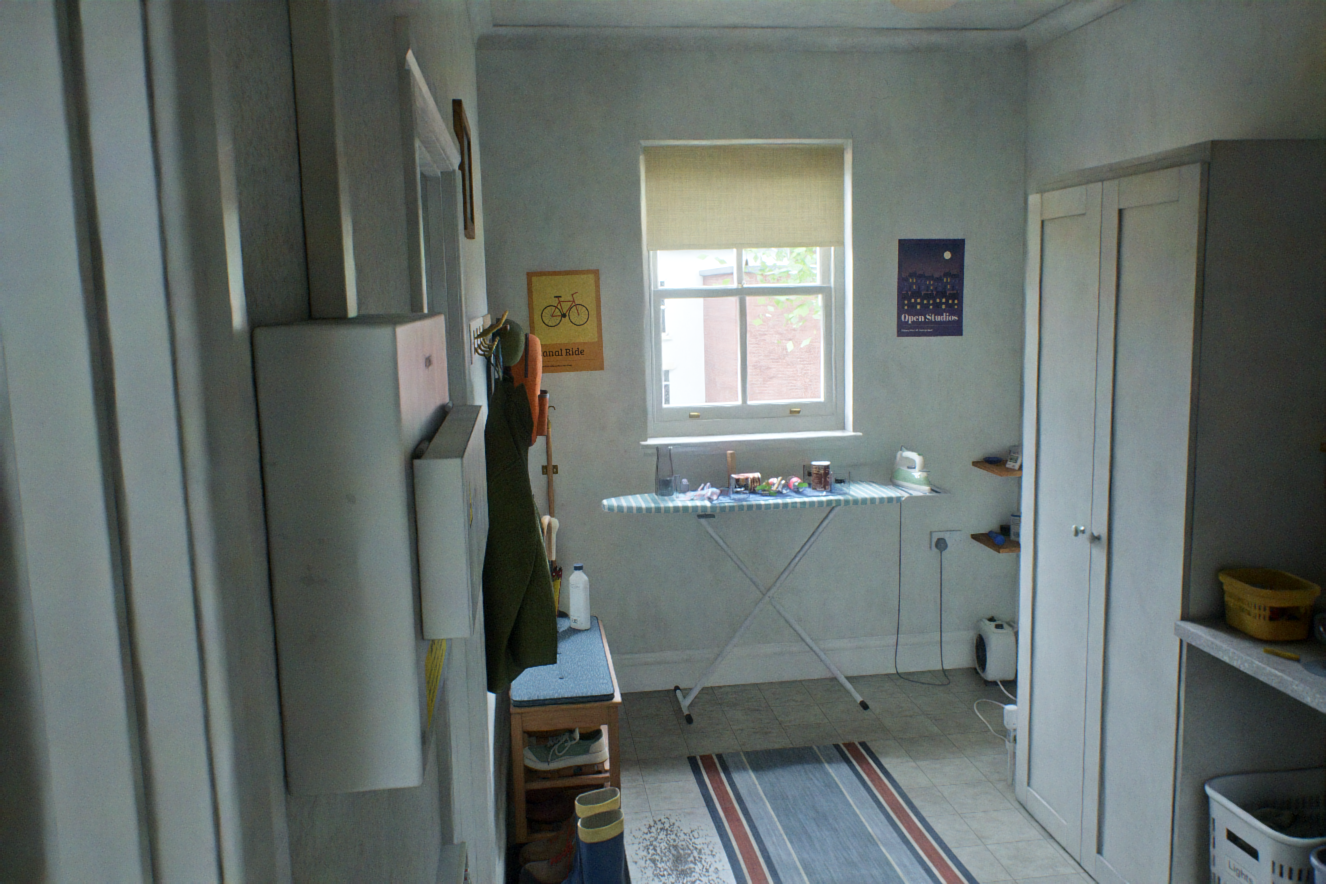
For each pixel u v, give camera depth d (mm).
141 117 412
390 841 973
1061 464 3173
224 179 452
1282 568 2625
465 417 800
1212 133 3326
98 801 433
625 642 4614
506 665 2649
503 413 2614
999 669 4552
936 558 4752
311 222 696
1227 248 2491
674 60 4307
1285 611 2531
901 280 4554
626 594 4585
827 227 4523
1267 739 2663
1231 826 2510
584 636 3848
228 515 456
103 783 433
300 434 557
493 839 2617
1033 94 4457
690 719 4258
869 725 4212
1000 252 4598
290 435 557
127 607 436
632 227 4376
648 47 4280
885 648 4755
